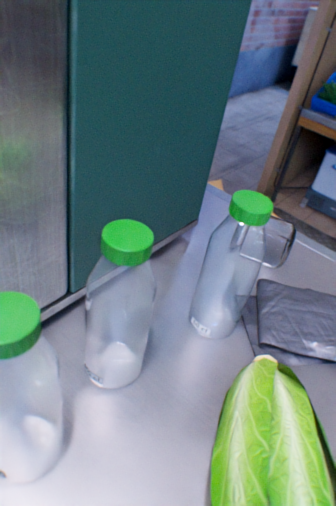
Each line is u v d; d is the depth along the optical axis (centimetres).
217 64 45.9
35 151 32.2
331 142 315.5
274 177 248.7
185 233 66.1
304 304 53.1
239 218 39.4
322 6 184.7
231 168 278.4
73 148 35.4
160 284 55.8
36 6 26.1
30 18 26.2
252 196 40.8
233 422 33.4
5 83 27.2
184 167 52.2
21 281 39.0
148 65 37.2
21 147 31.0
